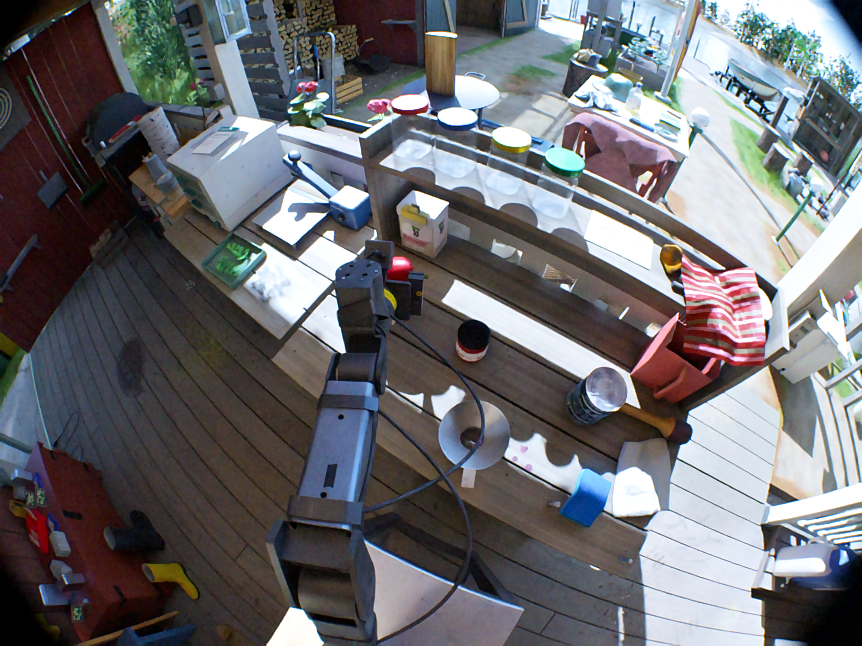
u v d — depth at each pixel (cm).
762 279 41.9
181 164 78.9
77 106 119.5
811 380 129.9
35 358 145.2
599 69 268.9
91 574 50.2
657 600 86.1
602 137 122.8
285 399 141.9
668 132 135.6
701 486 111.9
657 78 344.1
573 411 61.7
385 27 322.4
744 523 95.8
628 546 48.5
